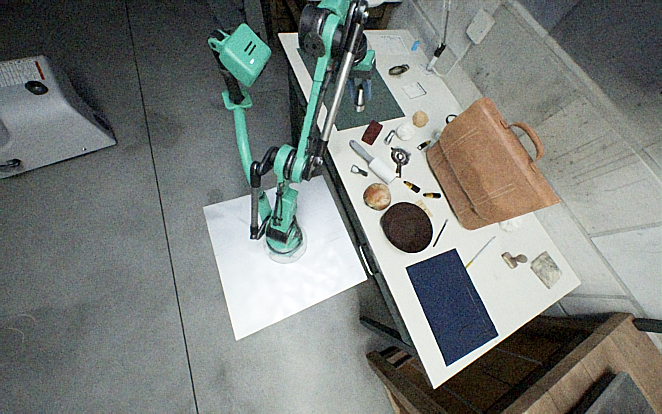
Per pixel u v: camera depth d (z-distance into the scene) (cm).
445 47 99.5
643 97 55.0
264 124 169.5
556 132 72.6
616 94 58.8
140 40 173.9
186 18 192.6
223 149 154.8
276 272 67.6
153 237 125.9
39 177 125.0
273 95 181.6
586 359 59.7
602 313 76.1
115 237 122.0
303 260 70.5
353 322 131.6
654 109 54.1
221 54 37.2
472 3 83.9
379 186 68.6
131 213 128.0
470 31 84.9
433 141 89.0
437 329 61.9
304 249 67.4
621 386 53.5
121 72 160.1
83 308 108.4
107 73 157.5
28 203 119.4
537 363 78.8
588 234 73.1
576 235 76.1
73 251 115.8
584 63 62.3
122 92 154.5
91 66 156.9
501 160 58.0
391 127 87.0
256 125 167.6
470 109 63.0
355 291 138.3
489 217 62.4
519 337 97.3
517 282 73.2
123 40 170.6
